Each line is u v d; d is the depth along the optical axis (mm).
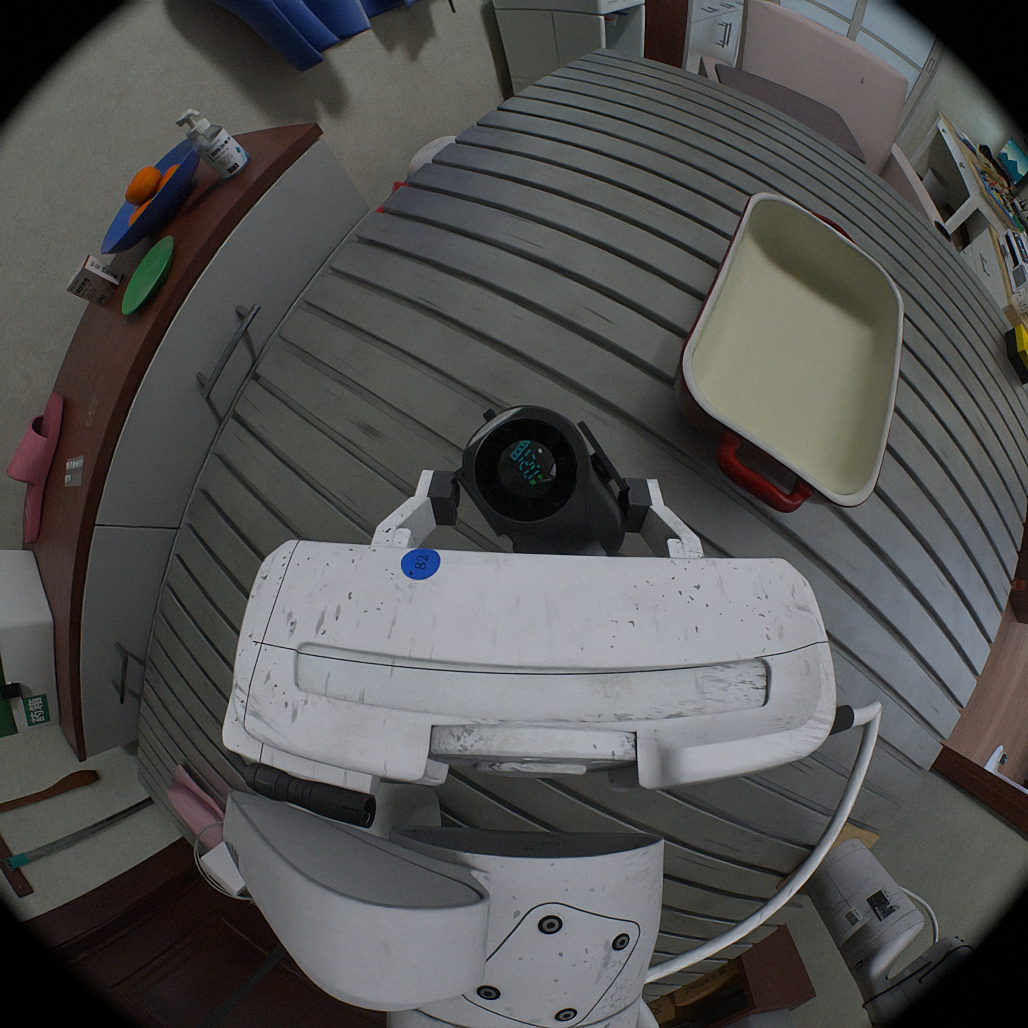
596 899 52
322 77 398
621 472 312
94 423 287
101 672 367
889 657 256
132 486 350
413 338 347
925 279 253
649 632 109
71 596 289
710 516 299
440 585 121
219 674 368
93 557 318
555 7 369
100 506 308
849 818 251
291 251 385
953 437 251
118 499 334
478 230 345
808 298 280
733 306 288
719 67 434
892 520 266
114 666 396
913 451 262
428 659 106
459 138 360
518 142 347
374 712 95
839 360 270
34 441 270
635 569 123
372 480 344
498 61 657
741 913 251
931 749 224
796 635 103
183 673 380
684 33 493
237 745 95
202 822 324
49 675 291
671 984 249
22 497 349
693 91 319
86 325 327
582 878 55
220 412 442
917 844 334
